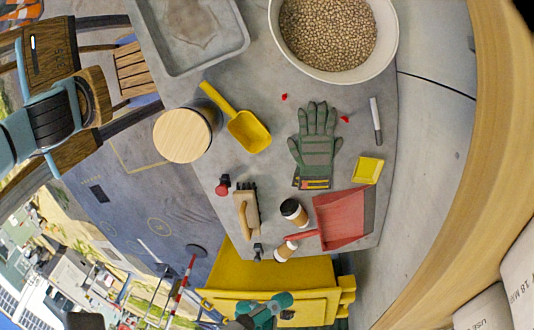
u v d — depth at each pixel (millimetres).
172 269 3028
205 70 426
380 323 136
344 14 226
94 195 2228
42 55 246
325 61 292
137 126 1502
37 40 207
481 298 66
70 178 2131
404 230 457
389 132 433
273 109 465
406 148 398
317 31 261
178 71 425
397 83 354
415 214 388
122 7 863
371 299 765
